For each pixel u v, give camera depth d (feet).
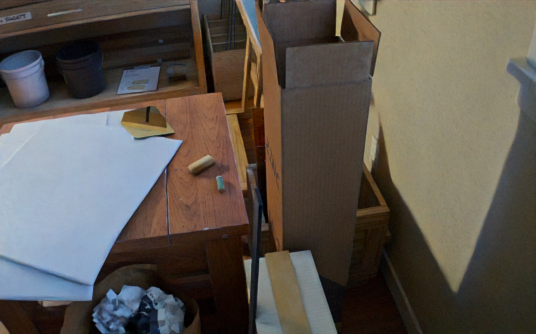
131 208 3.573
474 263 3.496
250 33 5.599
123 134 4.320
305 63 2.300
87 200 3.615
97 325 3.360
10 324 3.906
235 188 3.826
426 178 4.177
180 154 4.186
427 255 4.353
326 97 2.468
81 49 8.206
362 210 4.745
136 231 3.482
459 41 3.262
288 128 2.549
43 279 3.099
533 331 2.788
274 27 2.778
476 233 3.422
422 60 3.900
